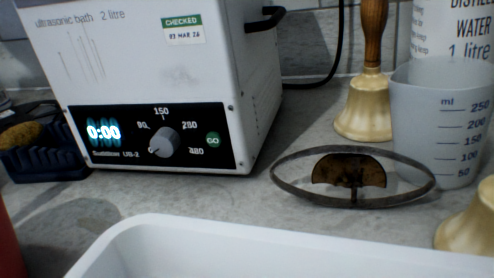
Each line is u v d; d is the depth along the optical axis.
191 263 0.245
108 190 0.370
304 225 0.285
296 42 0.532
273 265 0.221
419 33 0.390
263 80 0.374
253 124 0.345
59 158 0.389
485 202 0.208
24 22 0.317
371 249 0.199
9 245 0.248
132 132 0.345
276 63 0.434
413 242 0.254
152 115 0.330
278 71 0.444
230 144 0.323
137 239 0.250
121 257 0.244
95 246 0.236
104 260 0.232
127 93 0.326
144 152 0.357
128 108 0.334
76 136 0.374
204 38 0.277
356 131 0.378
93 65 0.321
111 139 0.360
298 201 0.310
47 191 0.387
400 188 0.305
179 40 0.284
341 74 0.536
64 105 0.356
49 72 0.339
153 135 0.342
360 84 0.370
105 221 0.327
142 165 0.368
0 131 0.527
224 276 0.238
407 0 0.465
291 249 0.212
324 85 0.519
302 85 0.518
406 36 0.487
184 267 0.249
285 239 0.216
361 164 0.276
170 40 0.286
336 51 0.523
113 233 0.244
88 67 0.323
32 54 0.684
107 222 0.326
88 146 0.375
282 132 0.419
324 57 0.532
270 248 0.217
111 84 0.326
